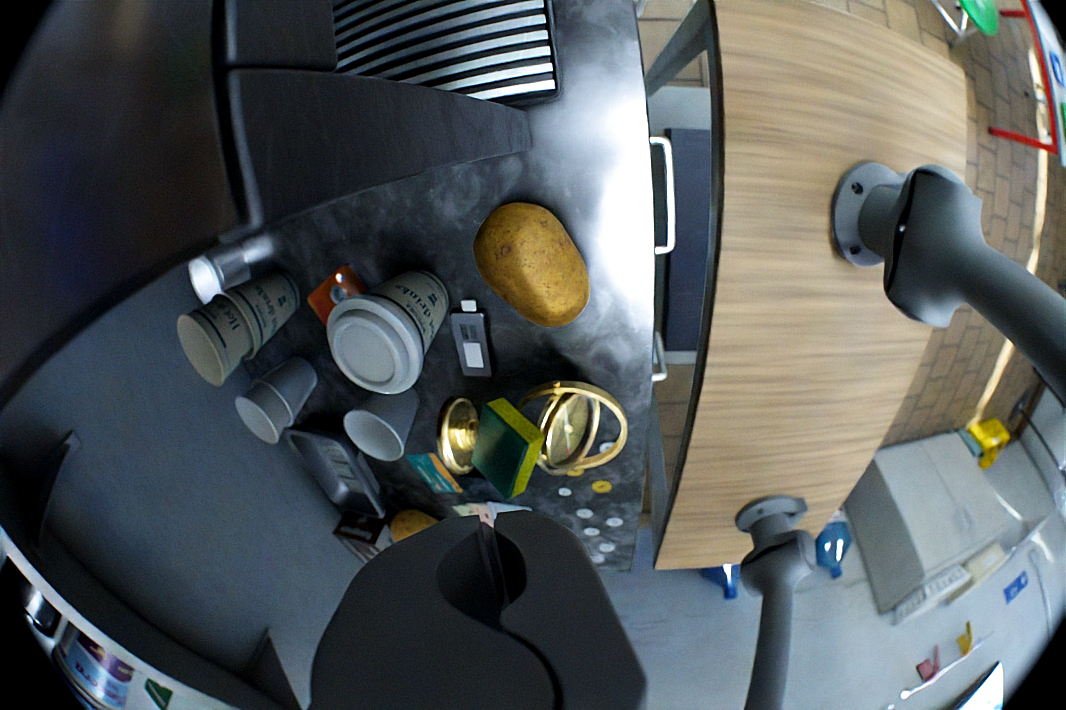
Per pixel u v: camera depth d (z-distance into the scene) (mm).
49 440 108
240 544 394
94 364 200
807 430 391
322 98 56
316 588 533
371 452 376
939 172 138
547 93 218
